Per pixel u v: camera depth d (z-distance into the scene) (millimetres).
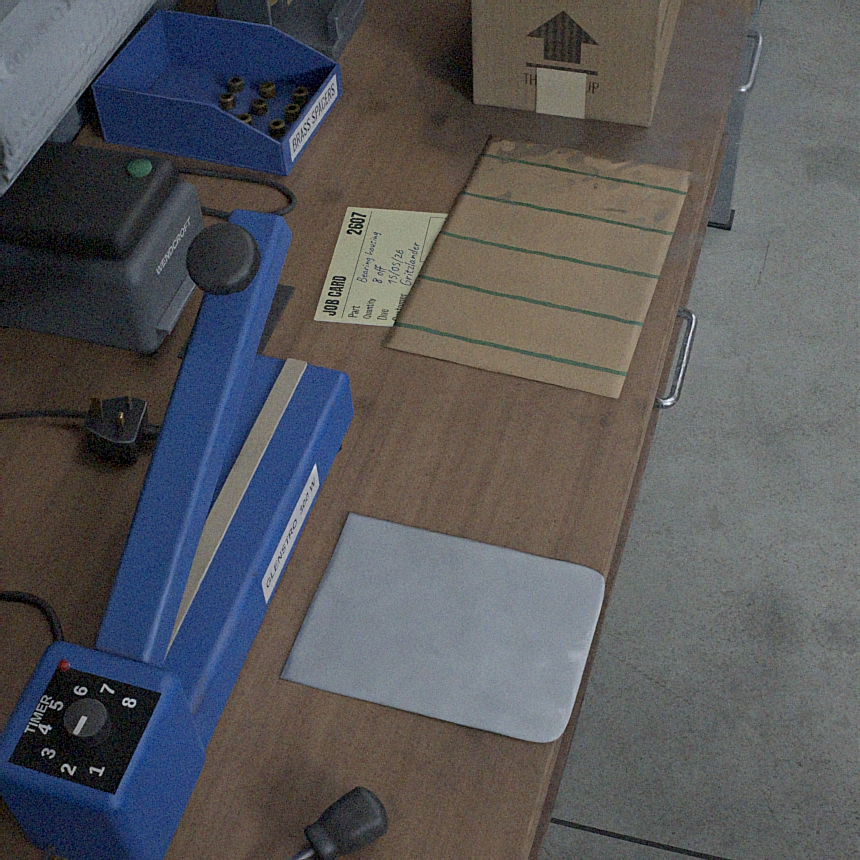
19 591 1018
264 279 915
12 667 975
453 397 1130
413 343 1168
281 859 876
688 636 2025
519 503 1057
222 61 1424
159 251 1124
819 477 2208
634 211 1270
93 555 1038
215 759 924
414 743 928
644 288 1203
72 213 1101
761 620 2037
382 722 939
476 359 1155
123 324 1136
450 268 1227
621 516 1067
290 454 1015
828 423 2281
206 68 1439
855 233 2586
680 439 2270
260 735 935
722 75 1409
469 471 1079
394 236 1258
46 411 1118
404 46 1459
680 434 2277
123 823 790
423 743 928
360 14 1479
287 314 1199
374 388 1139
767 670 1981
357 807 861
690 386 2345
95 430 1077
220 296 913
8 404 1142
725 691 1962
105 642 853
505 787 904
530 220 1266
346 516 1055
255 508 984
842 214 2622
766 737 1911
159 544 867
